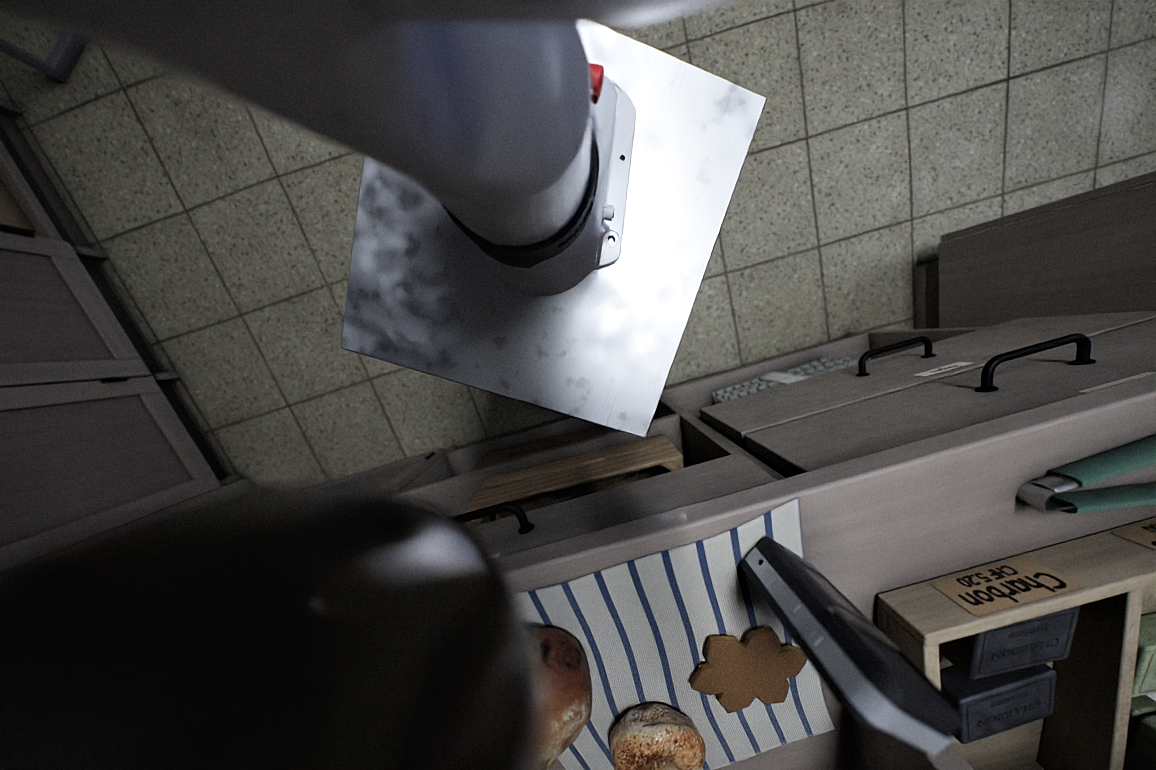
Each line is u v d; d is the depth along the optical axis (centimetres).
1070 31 88.0
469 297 37.6
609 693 30.0
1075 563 25.5
